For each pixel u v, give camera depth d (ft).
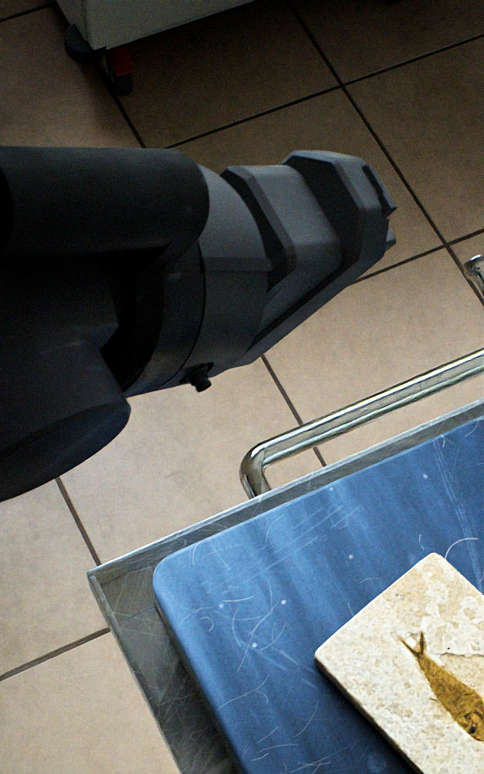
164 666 2.479
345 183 1.796
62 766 4.701
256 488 2.589
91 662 4.866
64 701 4.798
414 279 5.675
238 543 2.386
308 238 1.757
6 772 4.676
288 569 2.373
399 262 5.712
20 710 4.771
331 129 5.974
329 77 6.096
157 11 5.475
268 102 6.008
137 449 5.237
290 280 1.759
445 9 6.326
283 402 5.377
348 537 2.408
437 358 5.522
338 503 2.435
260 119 5.964
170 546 2.537
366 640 2.295
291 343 5.494
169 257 1.491
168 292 1.514
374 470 2.468
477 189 5.900
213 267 1.574
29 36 6.052
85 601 4.961
